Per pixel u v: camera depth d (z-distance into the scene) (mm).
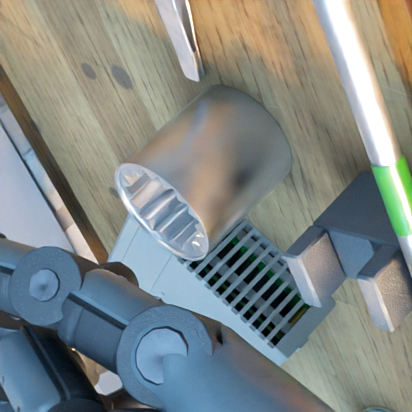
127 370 227
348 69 277
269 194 425
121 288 238
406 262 318
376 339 444
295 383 222
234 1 357
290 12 341
